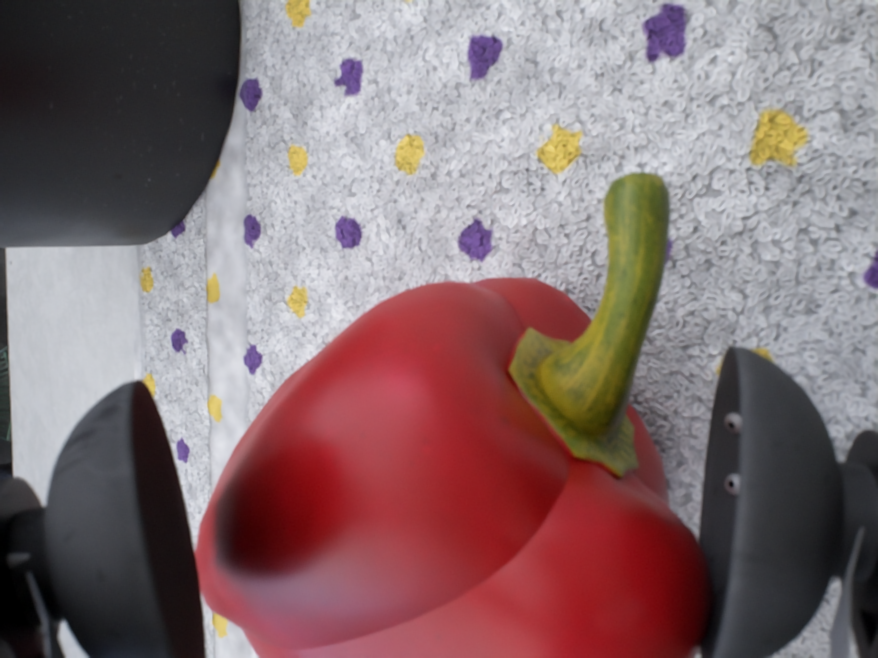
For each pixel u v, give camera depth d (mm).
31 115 156
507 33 141
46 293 296
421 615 84
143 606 64
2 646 66
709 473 101
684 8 120
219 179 206
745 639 66
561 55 135
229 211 204
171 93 180
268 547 89
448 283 107
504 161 145
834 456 71
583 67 132
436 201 157
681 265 125
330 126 175
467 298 100
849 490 73
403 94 160
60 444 304
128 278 252
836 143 108
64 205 182
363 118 168
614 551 78
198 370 223
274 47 185
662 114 124
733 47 115
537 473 82
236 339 209
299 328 191
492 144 146
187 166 197
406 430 80
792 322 114
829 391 112
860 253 107
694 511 128
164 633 65
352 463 81
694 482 128
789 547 64
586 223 135
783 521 64
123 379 262
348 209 174
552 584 77
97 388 276
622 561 77
